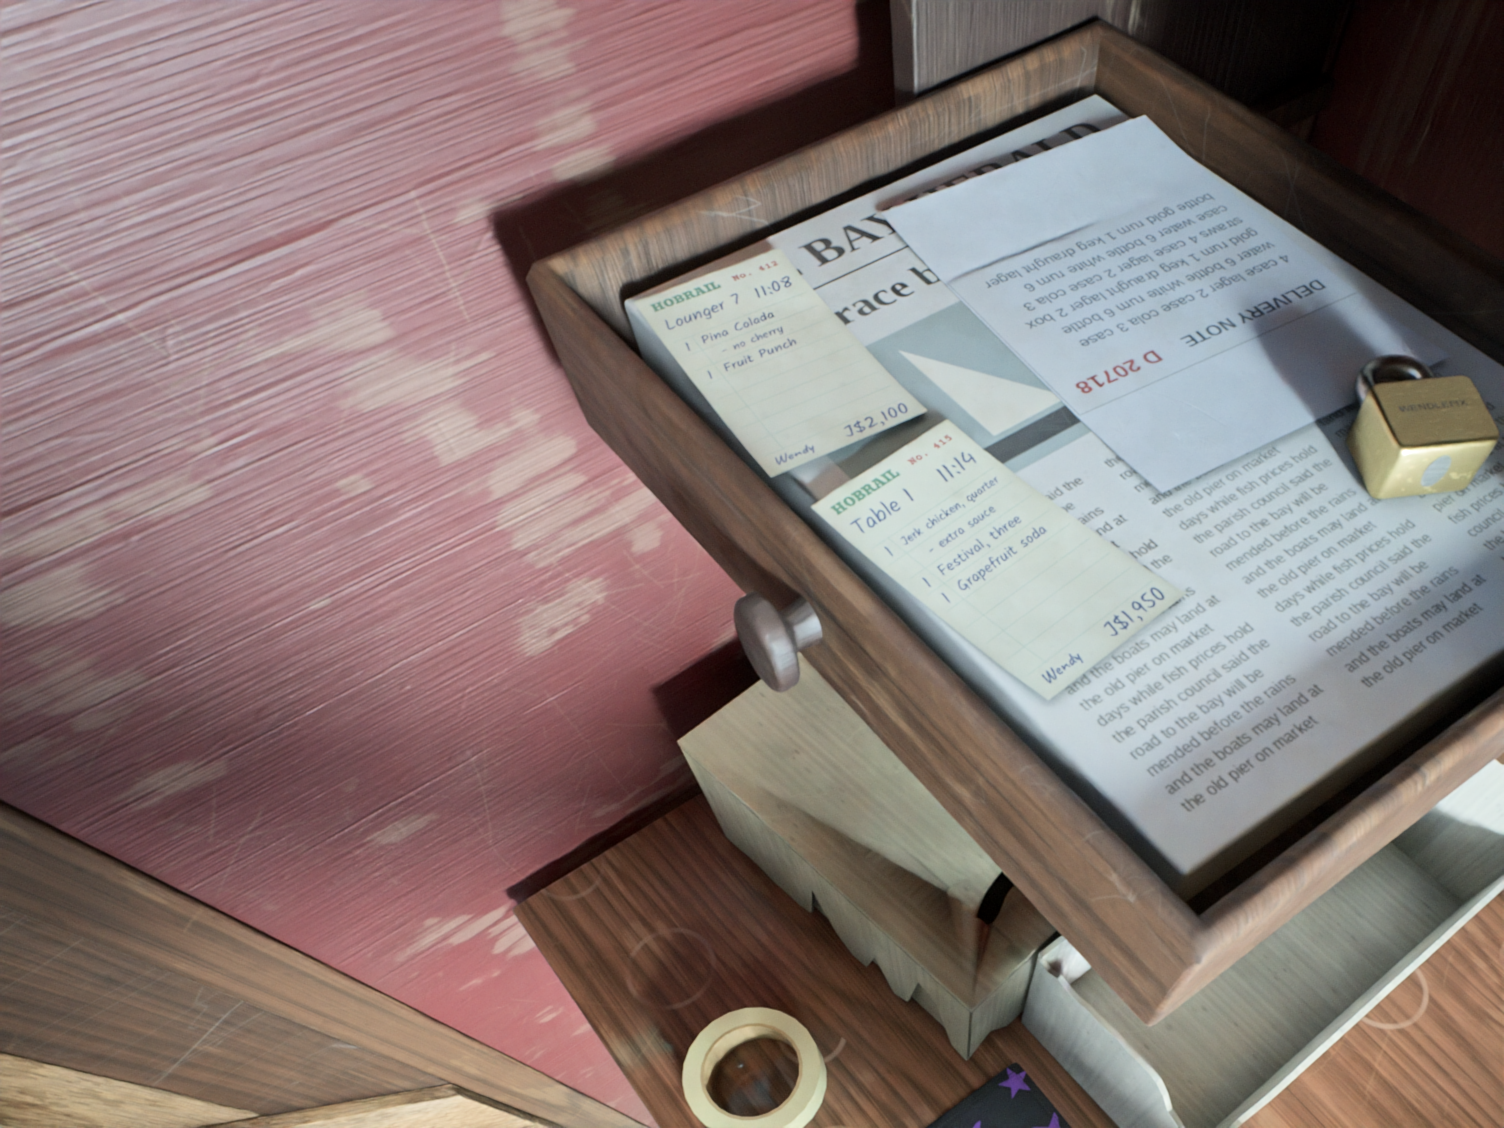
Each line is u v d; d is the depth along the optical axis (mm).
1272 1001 485
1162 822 191
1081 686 205
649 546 403
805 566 210
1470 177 368
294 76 227
